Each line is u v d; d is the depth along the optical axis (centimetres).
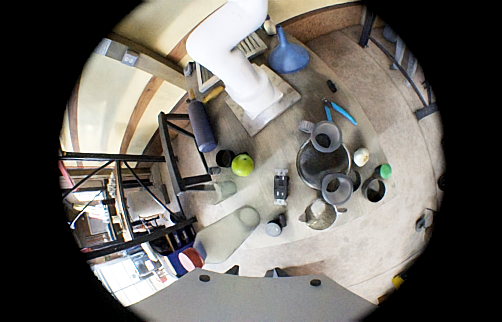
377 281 57.4
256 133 39.7
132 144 142.2
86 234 142.8
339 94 29.0
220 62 18.4
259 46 38.3
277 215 36.6
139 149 162.5
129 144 137.9
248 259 128.3
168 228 121.5
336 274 83.8
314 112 32.5
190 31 59.1
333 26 76.9
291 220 34.8
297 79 34.3
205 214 156.4
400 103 61.9
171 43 61.2
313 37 95.0
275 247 115.2
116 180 102.0
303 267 100.6
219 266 148.6
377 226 72.8
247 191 41.1
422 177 50.9
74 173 74.8
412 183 57.6
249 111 39.1
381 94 71.8
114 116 84.7
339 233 89.5
